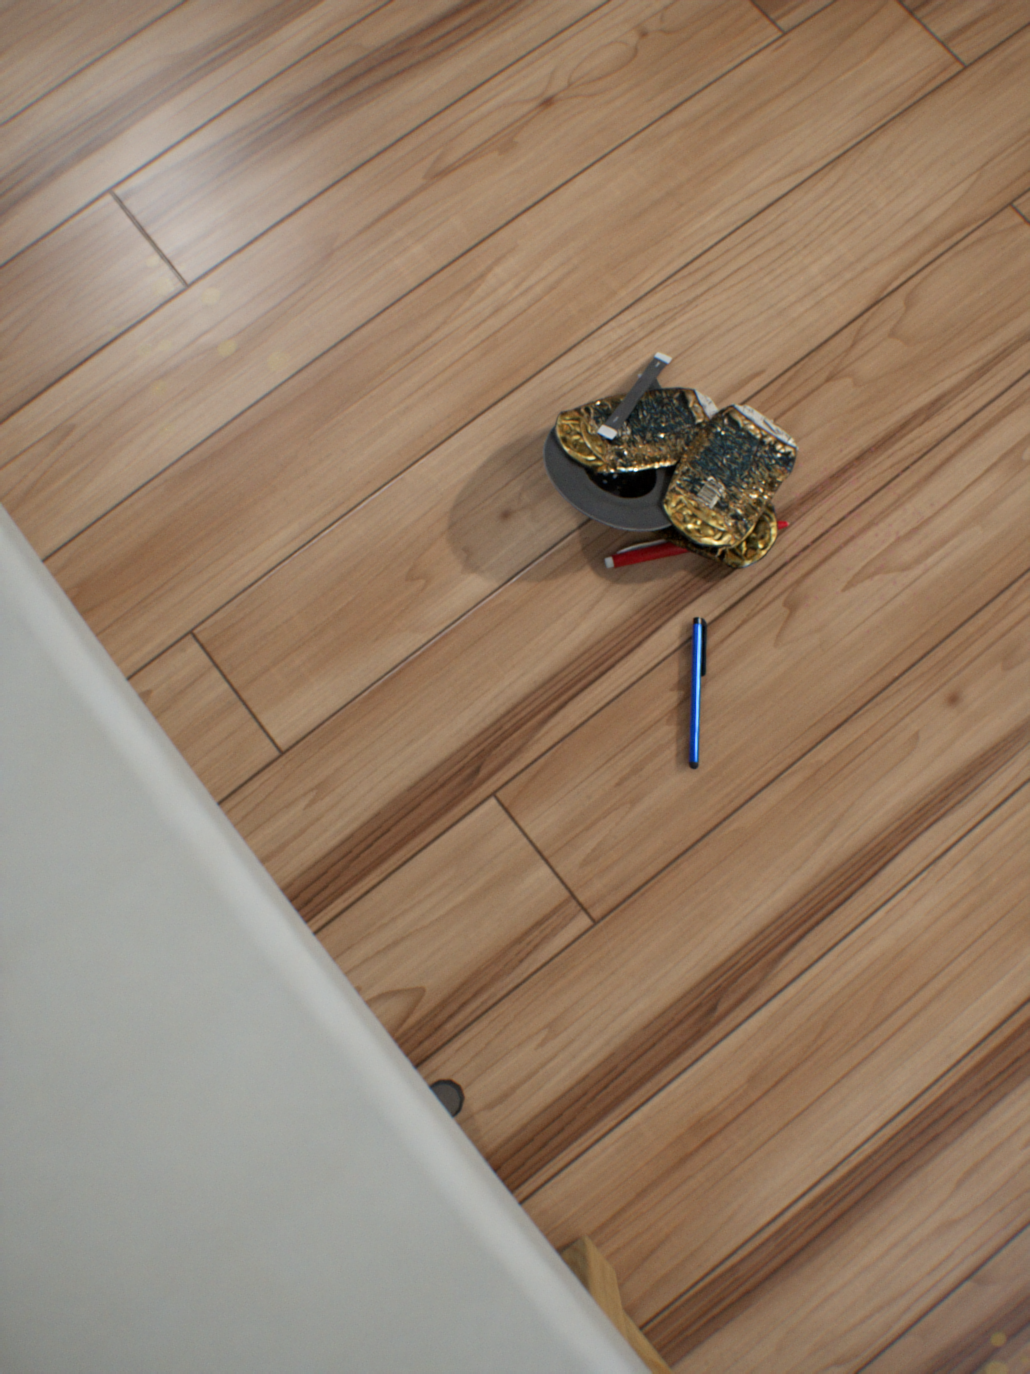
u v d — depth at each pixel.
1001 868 0.942
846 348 1.023
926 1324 0.880
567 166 1.057
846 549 0.990
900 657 0.973
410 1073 0.215
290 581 0.990
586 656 0.976
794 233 1.043
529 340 1.027
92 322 1.035
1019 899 0.937
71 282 1.043
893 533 0.992
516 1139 0.909
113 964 0.208
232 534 0.998
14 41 1.091
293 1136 0.203
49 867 0.211
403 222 1.049
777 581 0.986
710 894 0.941
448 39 1.084
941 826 0.948
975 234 1.042
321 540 0.996
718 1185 0.901
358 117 1.069
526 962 0.933
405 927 0.939
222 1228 0.200
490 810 0.955
